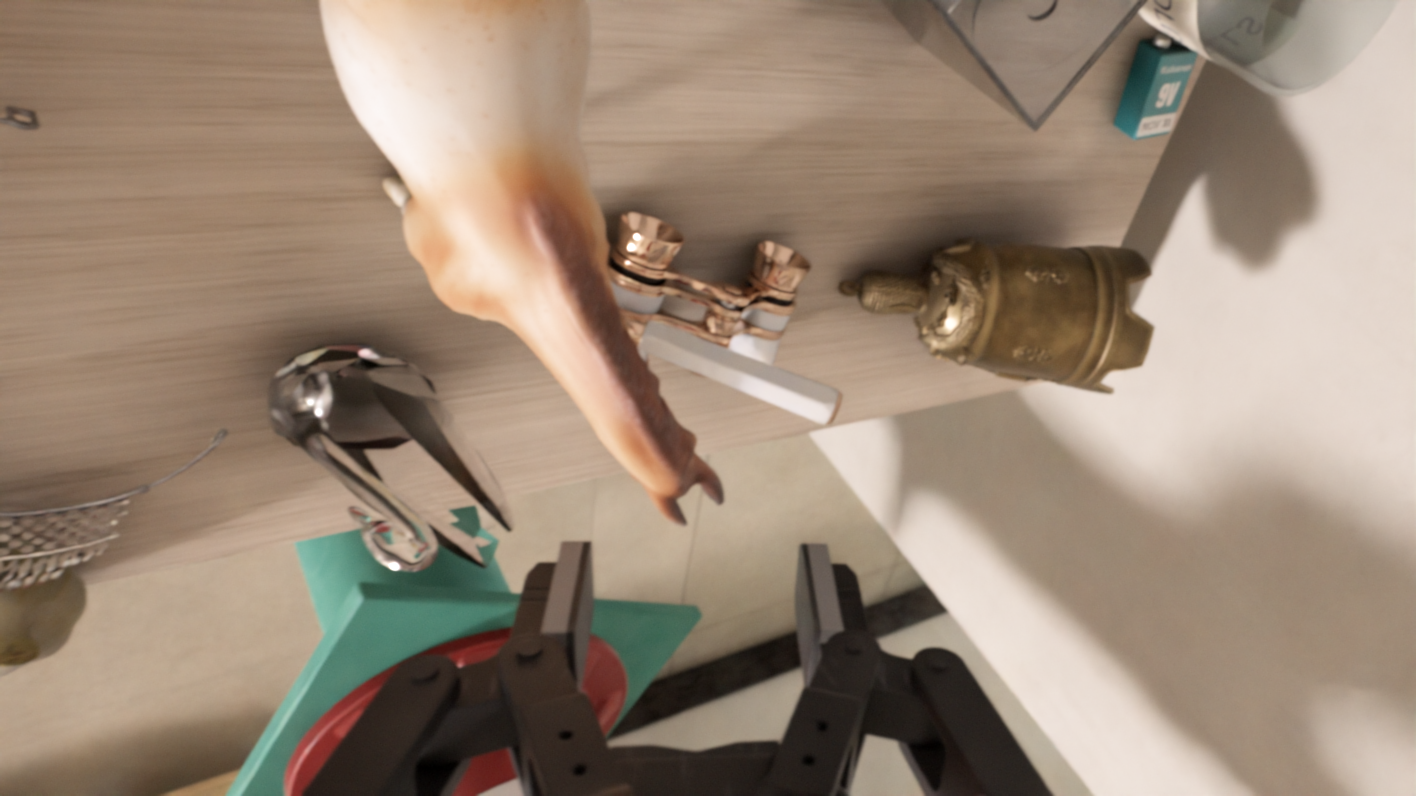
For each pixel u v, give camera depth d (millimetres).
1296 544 583
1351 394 534
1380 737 566
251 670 1461
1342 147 508
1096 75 453
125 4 235
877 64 378
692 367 354
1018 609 808
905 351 514
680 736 2075
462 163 193
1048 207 500
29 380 279
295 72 266
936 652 207
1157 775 721
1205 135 571
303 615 1448
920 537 898
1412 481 518
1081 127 472
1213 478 621
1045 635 788
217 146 267
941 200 451
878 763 2168
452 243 209
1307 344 549
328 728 528
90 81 241
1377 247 505
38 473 299
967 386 571
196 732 1481
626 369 220
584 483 1603
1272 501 590
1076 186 501
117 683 1335
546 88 191
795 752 172
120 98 247
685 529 1844
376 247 313
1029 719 2385
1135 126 471
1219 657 650
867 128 397
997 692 2419
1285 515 585
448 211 202
